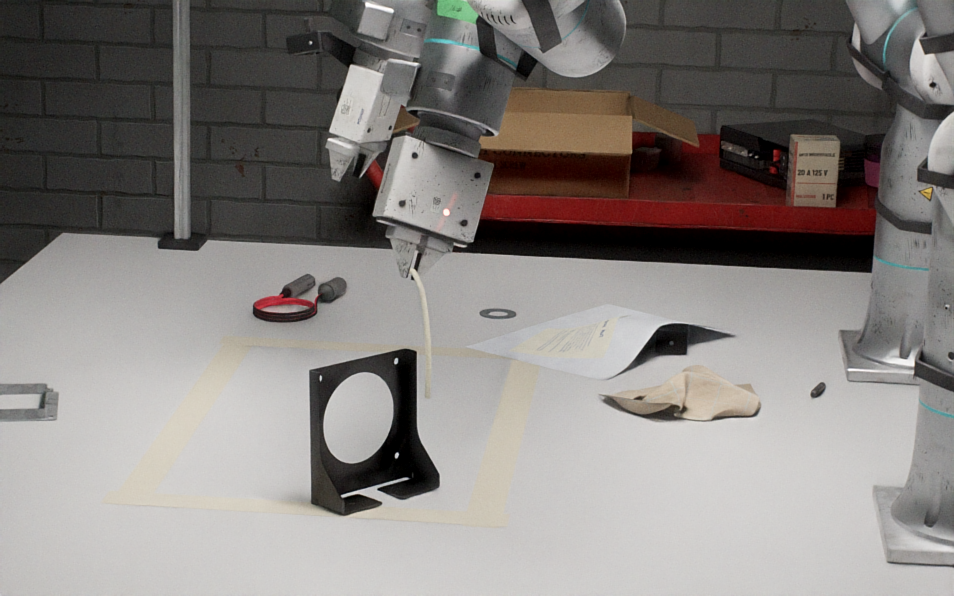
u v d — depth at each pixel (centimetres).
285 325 288.5
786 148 402.7
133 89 433.2
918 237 269.1
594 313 298.1
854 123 422.6
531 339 284.9
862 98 421.3
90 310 292.9
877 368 271.4
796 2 417.9
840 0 417.1
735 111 424.0
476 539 216.9
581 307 301.1
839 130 403.7
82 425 247.2
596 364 273.5
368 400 258.8
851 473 238.7
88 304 295.8
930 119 263.6
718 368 275.2
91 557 209.8
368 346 280.1
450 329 288.8
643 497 229.7
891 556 213.7
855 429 253.3
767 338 288.8
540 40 216.3
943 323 212.9
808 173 372.6
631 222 362.5
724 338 288.3
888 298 273.0
